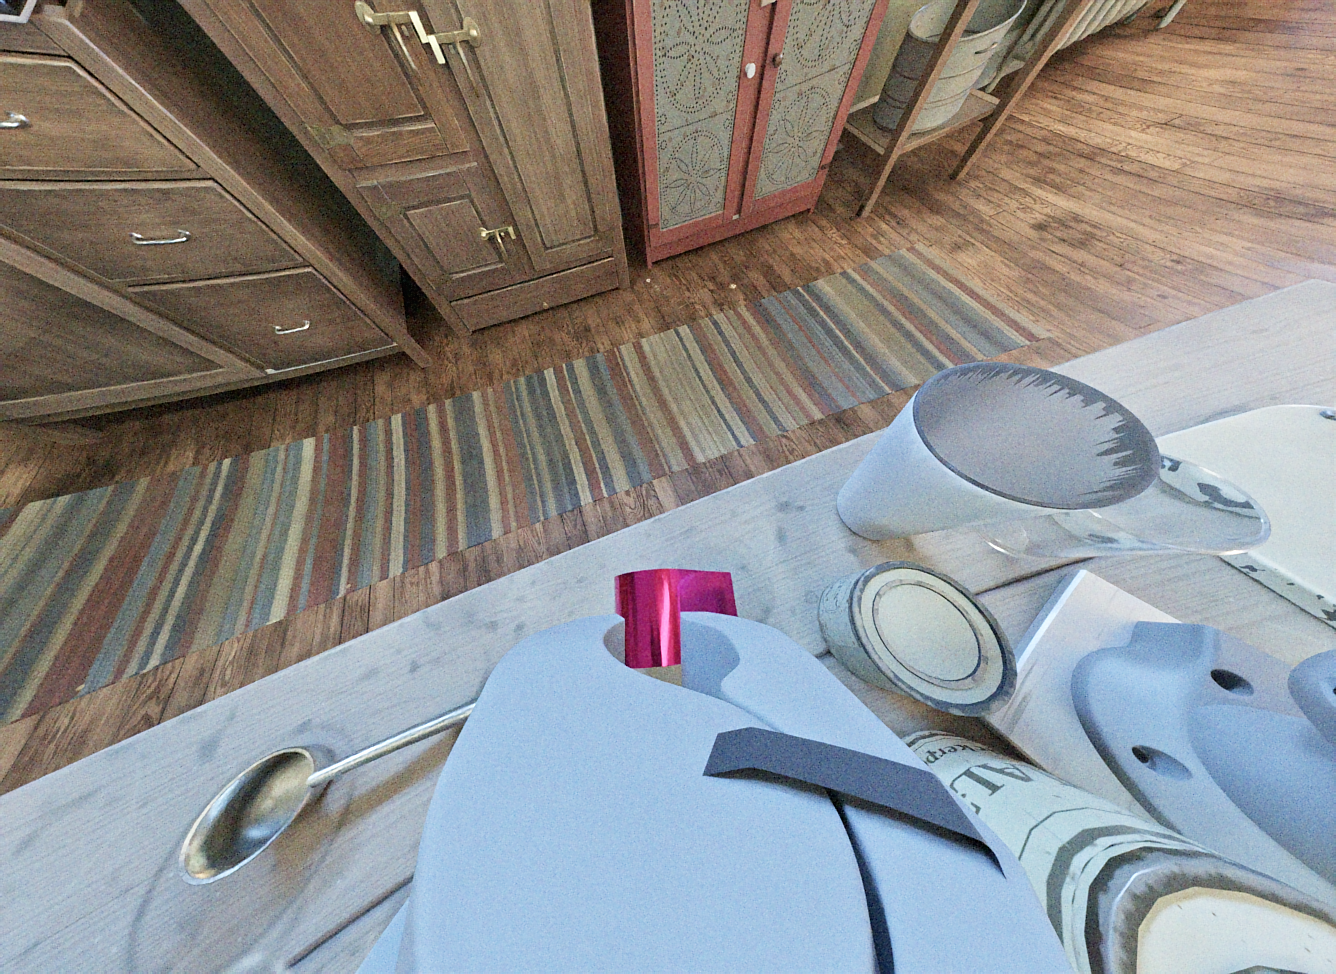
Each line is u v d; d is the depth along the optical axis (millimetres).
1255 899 143
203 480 1305
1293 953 140
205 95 1015
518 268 1396
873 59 1797
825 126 1498
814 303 1522
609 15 1195
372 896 240
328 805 259
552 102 1073
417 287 1752
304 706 285
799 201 1728
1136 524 306
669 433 1271
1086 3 1451
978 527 309
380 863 245
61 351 1158
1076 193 1671
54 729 1020
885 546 305
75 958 249
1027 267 1512
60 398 1249
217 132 983
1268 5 2026
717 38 1175
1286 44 1892
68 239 984
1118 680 243
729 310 1542
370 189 1095
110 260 1020
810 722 55
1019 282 1481
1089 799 176
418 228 1198
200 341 1194
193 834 235
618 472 1212
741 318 1514
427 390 1448
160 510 1262
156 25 998
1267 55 1880
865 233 1707
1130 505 312
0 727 1033
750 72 1236
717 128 1347
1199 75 1893
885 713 256
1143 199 1607
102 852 266
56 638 1109
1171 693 235
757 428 1256
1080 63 2074
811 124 1469
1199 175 1627
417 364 1518
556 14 968
